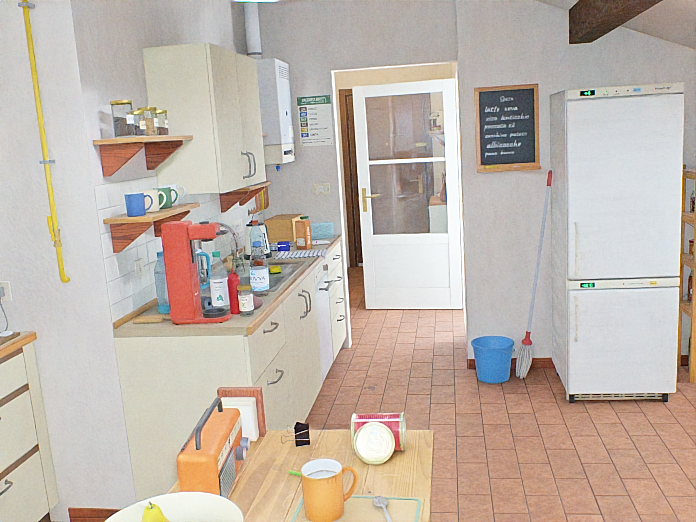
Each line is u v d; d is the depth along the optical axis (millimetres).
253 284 3208
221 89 3271
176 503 1203
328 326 4514
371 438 1494
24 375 2794
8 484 2662
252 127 3775
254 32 4609
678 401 3885
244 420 1602
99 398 2875
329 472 1309
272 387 3072
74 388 2883
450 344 5201
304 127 4976
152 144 3144
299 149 5017
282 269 3892
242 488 1409
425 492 1348
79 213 2724
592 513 2832
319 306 4234
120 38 2958
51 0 2571
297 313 3620
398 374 4629
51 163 2699
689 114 4136
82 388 2877
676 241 3634
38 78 2639
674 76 4107
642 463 3214
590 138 3594
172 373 2804
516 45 4199
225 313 2831
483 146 4334
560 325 4082
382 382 4499
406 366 4776
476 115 4296
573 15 3967
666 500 2891
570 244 3716
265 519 1287
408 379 4524
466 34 4228
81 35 2636
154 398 2838
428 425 3801
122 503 2961
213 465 1277
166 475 2902
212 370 2776
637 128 3552
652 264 3675
